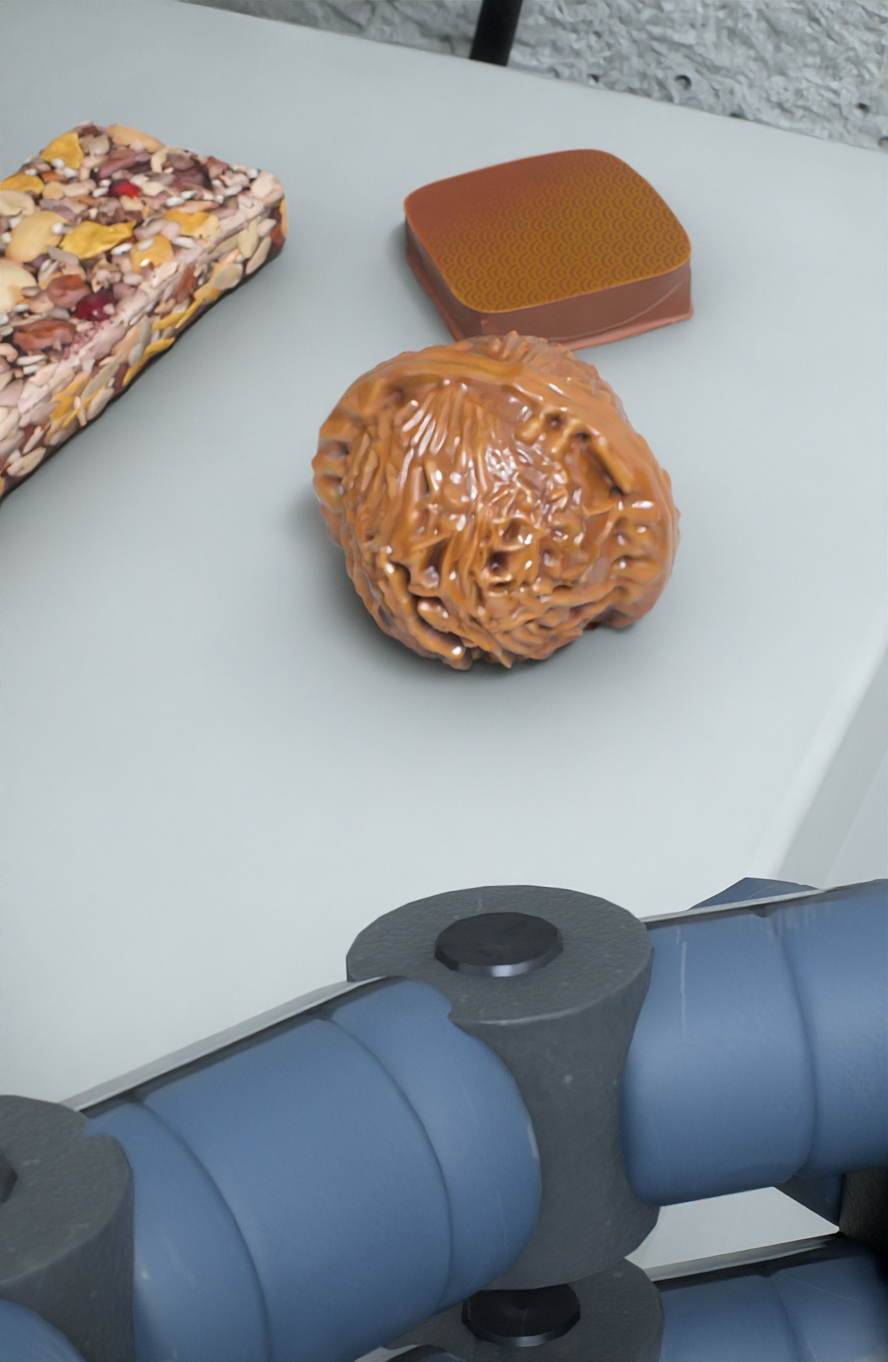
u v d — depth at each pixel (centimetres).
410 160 35.5
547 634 26.9
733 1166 12.4
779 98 41.0
